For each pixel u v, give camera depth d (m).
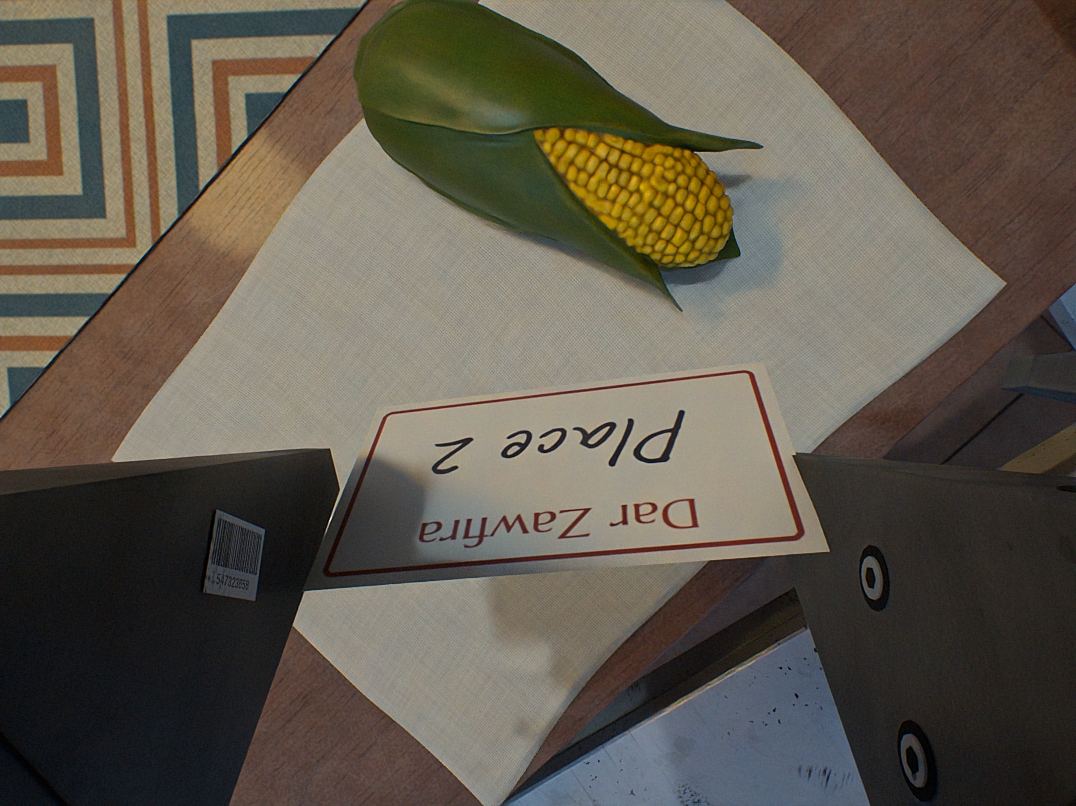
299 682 0.311
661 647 0.295
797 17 0.269
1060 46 0.262
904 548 0.085
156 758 0.077
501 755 0.304
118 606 0.070
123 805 0.071
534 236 0.284
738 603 1.037
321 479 0.131
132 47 0.290
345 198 0.289
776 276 0.277
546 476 0.132
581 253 0.283
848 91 0.270
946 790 0.076
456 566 0.119
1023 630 0.064
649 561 0.112
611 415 0.143
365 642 0.305
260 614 0.104
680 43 0.273
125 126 0.293
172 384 0.302
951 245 0.271
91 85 0.293
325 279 0.293
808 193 0.274
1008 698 0.066
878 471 0.092
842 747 0.342
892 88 0.268
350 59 0.285
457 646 0.302
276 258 0.294
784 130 0.272
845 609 0.102
